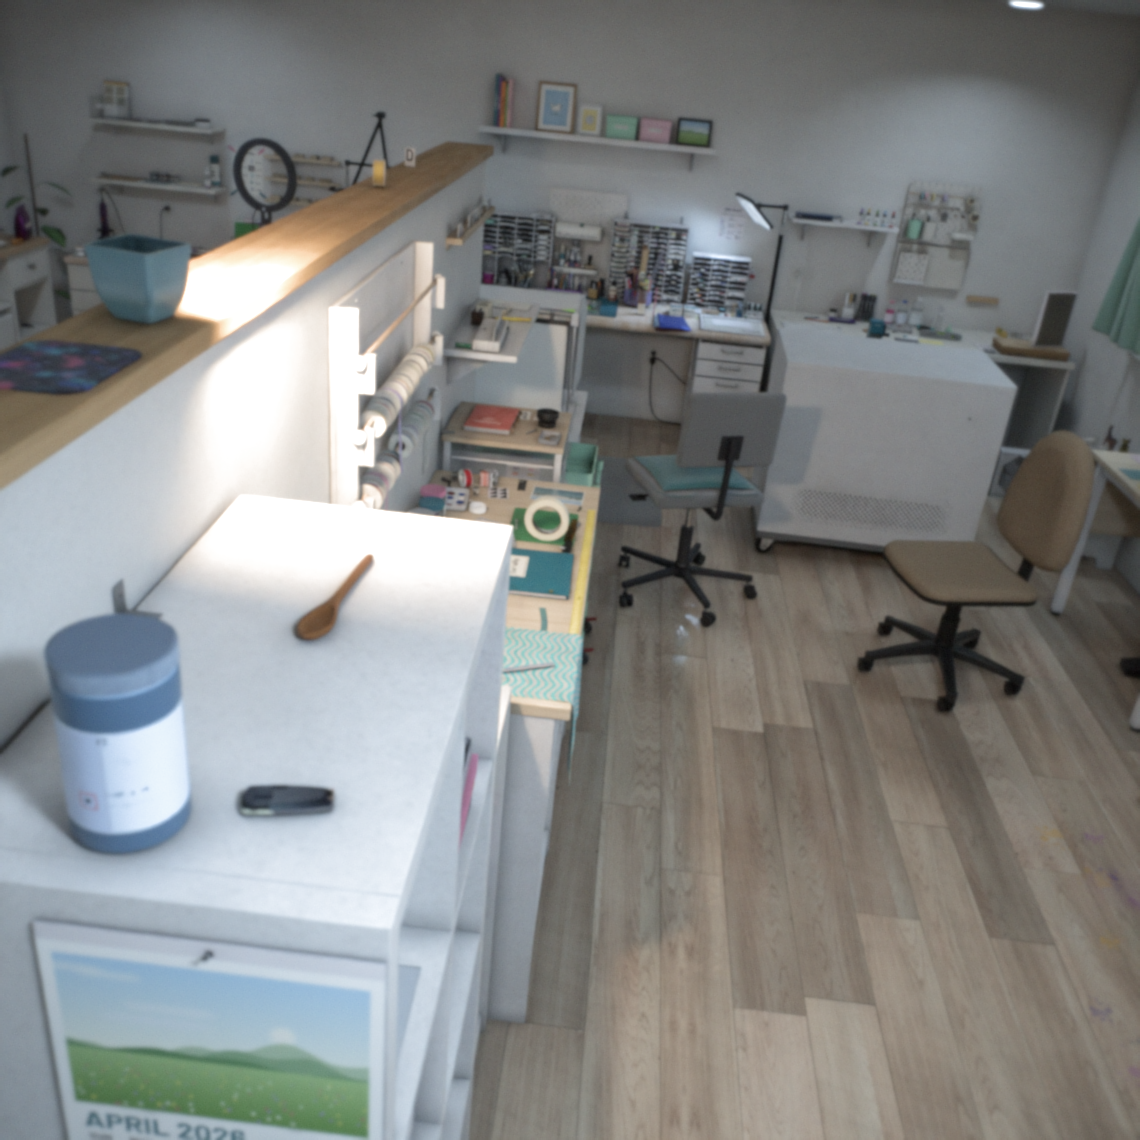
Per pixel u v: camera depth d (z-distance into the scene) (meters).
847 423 4.732
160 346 1.226
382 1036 0.874
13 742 0.992
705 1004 2.672
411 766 1.011
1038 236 6.097
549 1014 2.604
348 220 2.068
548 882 3.007
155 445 1.253
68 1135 0.970
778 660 4.213
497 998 2.544
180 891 0.845
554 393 4.083
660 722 3.762
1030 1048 2.639
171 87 6.114
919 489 4.826
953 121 5.874
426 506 2.780
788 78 5.846
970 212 6.048
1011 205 6.037
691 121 5.968
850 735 3.790
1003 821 3.429
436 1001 1.240
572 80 5.935
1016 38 5.677
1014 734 3.887
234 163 4.023
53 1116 0.960
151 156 6.289
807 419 4.744
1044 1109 2.486
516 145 6.105
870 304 6.229
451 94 6.015
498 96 5.841
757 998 2.703
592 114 5.985
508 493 3.138
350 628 1.227
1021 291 6.236
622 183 6.149
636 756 3.569
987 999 2.766
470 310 3.574
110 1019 0.891
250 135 6.194
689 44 5.811
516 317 3.495
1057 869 3.244
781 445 4.809
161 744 0.849
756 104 5.915
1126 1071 2.601
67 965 0.867
